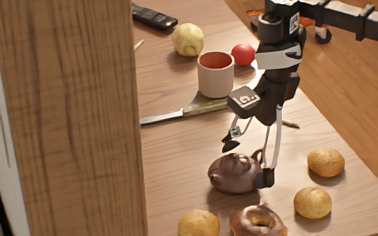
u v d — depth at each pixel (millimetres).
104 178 813
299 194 1628
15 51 709
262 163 1757
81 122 770
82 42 726
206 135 1839
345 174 1720
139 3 2330
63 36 717
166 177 1729
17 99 734
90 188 814
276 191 1685
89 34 724
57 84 740
